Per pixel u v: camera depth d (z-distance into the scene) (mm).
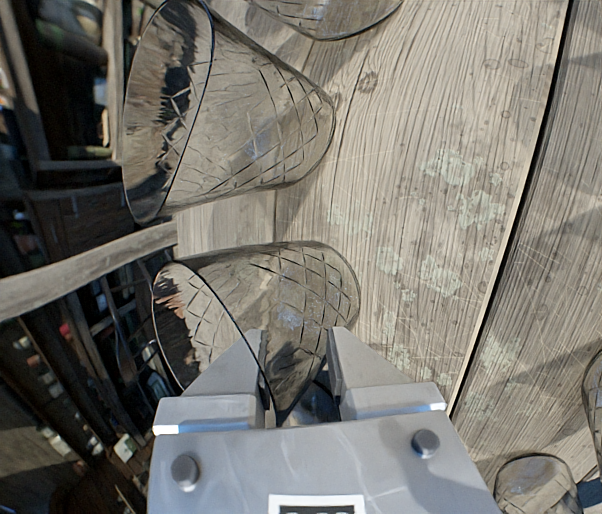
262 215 124
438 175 103
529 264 119
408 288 139
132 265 933
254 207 121
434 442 51
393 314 149
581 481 212
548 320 134
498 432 188
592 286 118
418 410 71
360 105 83
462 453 53
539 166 92
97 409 858
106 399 812
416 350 161
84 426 648
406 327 153
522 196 119
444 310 142
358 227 123
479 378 164
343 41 53
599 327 129
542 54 51
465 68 66
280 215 123
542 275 121
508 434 187
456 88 74
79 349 519
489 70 64
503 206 106
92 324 749
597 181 88
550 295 126
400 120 88
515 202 105
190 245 141
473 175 100
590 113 67
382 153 99
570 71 54
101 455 852
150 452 1318
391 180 107
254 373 61
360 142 96
